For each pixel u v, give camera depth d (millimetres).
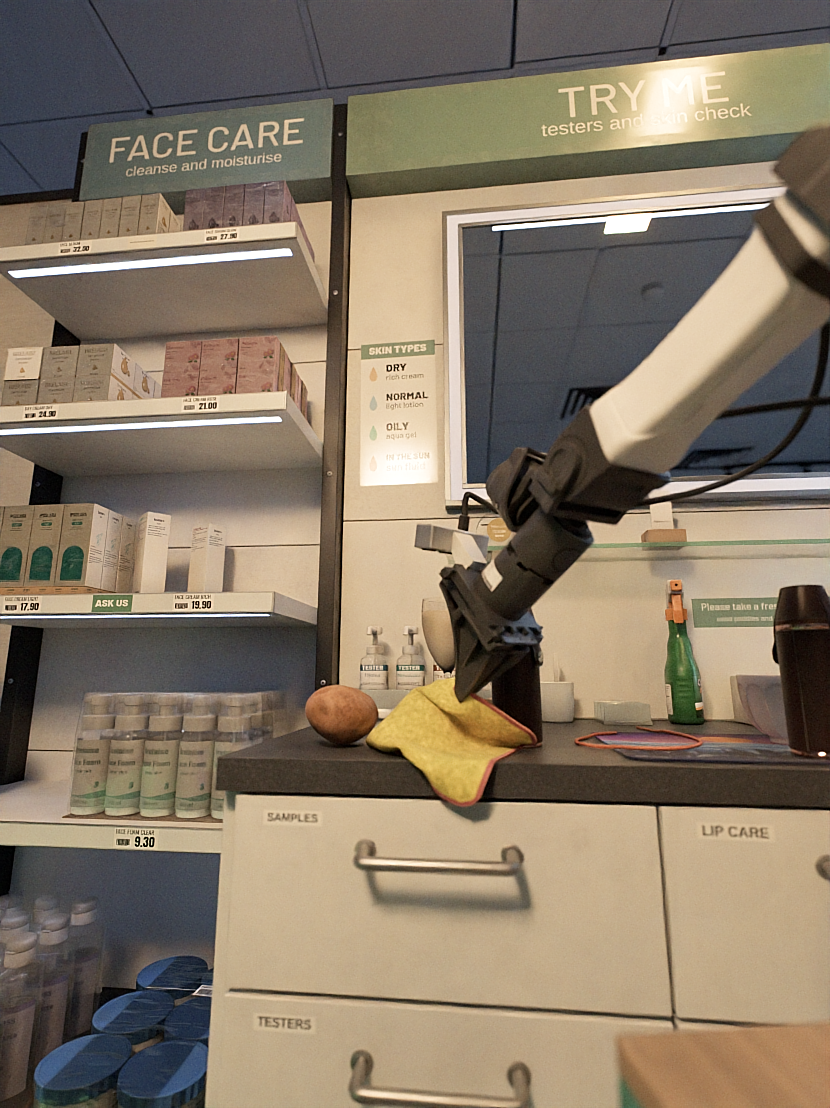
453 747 570
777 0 1651
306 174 1189
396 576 1058
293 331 1186
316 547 1087
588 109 1142
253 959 505
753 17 1695
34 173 2234
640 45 1771
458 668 574
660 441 412
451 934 492
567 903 486
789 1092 233
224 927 532
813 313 336
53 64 1831
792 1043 263
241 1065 490
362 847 503
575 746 625
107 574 931
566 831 498
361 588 1061
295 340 1182
